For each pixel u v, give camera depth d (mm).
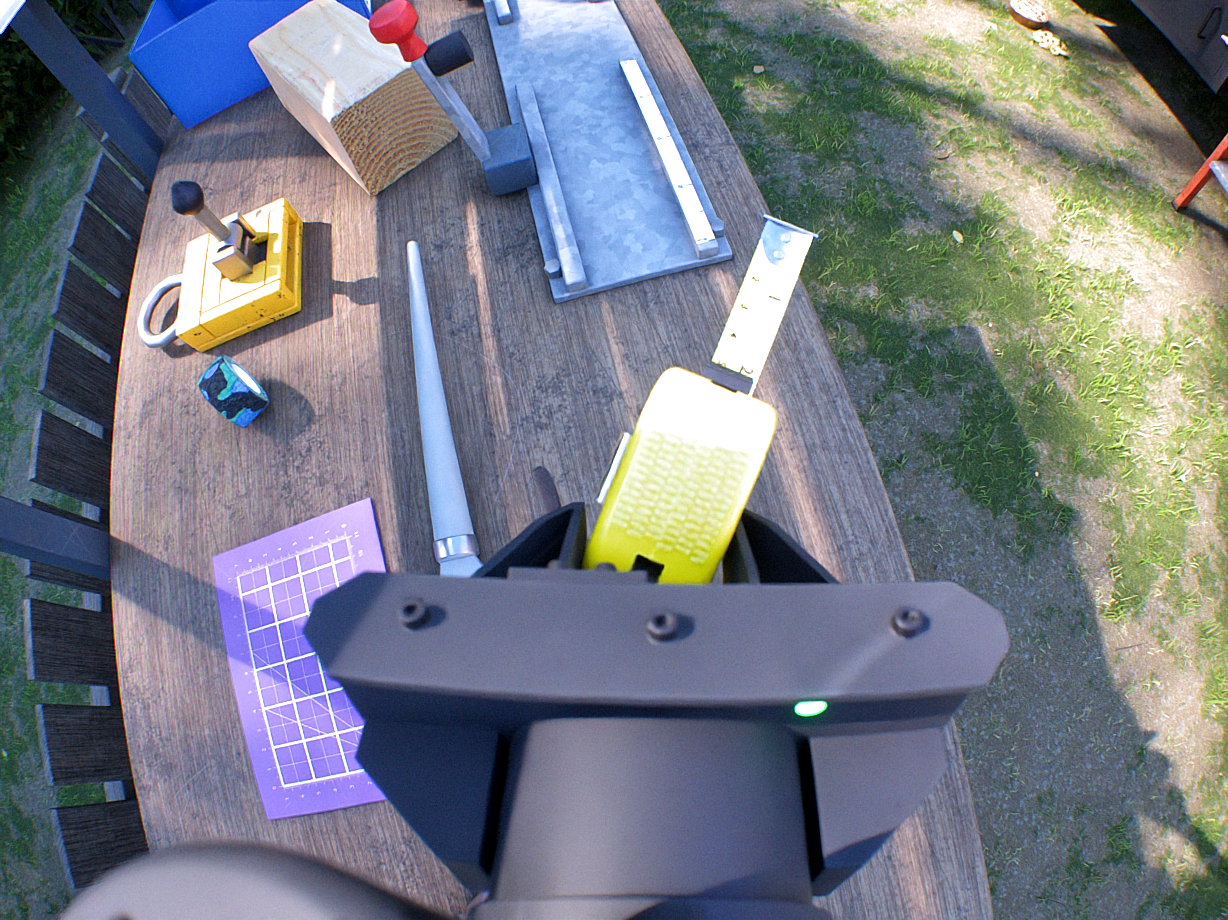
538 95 466
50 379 577
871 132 1396
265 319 428
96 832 460
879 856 294
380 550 372
